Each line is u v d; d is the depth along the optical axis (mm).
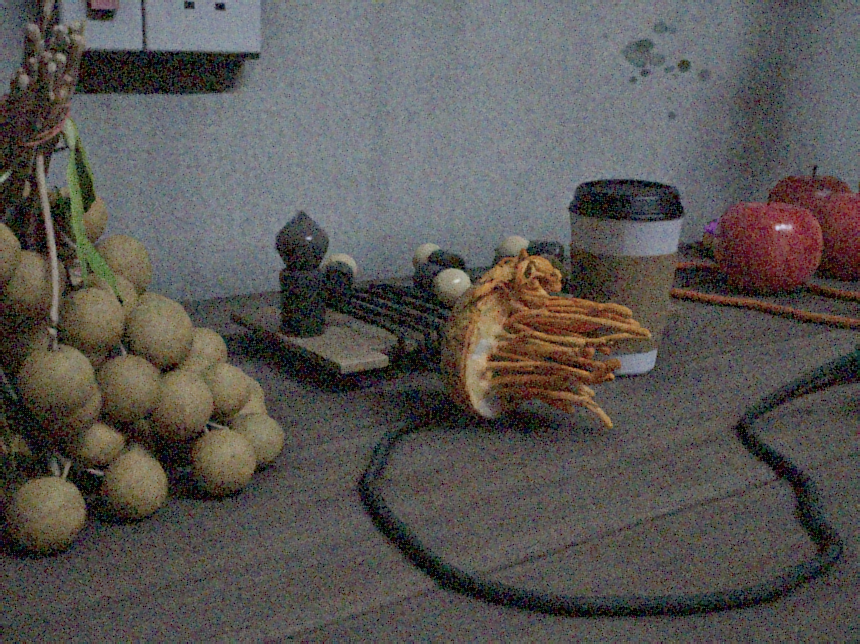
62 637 332
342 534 407
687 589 369
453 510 431
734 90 1096
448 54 885
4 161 404
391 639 334
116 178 746
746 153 1125
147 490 406
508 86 928
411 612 351
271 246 826
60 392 364
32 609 348
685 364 646
